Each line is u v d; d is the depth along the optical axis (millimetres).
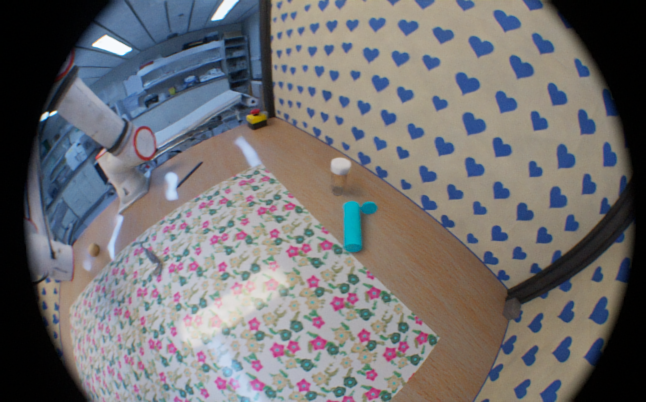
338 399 156
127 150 230
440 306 254
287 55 441
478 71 145
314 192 415
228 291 250
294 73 477
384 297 267
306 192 414
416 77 240
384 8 166
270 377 171
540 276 162
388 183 455
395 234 354
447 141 270
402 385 166
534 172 146
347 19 233
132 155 254
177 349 159
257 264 289
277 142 565
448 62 175
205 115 1202
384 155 416
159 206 352
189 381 127
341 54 317
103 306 124
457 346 199
